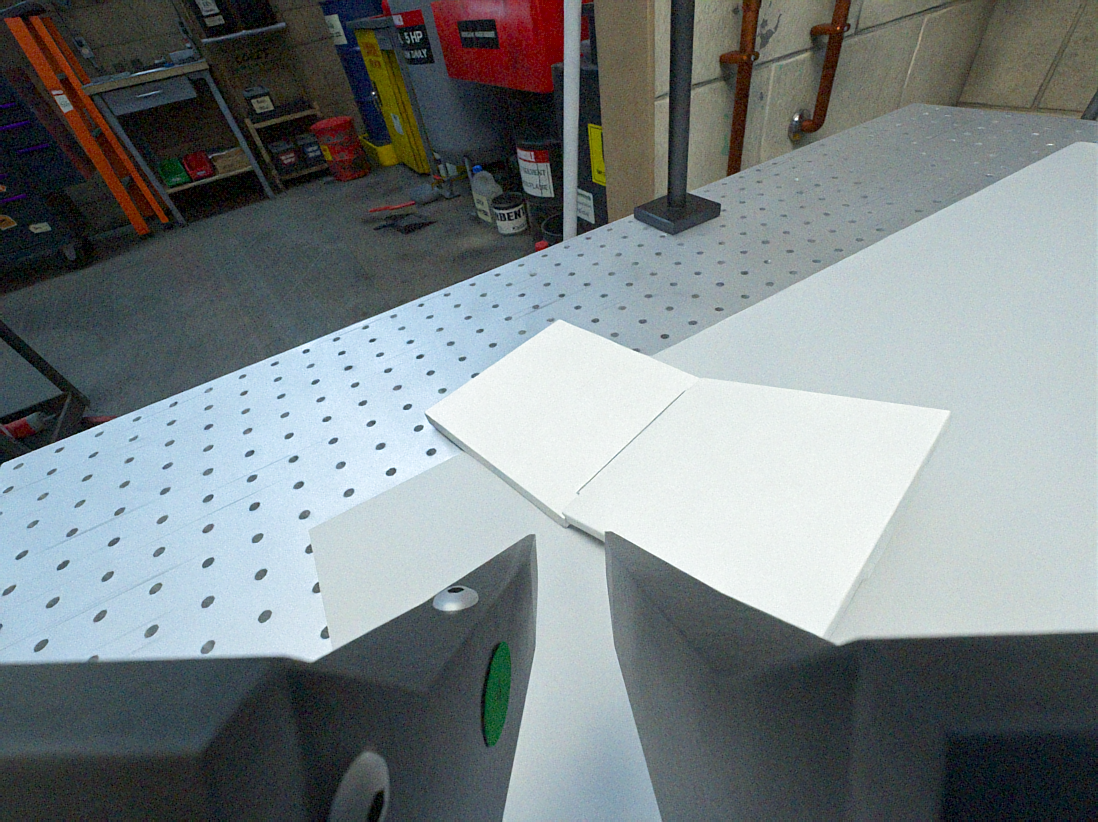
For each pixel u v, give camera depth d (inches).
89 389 76.23
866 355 11.14
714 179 33.25
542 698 6.92
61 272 120.76
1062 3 35.56
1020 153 18.07
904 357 10.91
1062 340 10.57
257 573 9.38
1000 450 8.79
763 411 8.91
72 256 118.63
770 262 15.10
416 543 9.18
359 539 9.45
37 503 11.79
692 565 6.67
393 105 125.41
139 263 117.00
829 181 18.77
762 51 29.59
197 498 11.10
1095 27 34.74
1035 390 9.67
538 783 6.21
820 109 32.34
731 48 28.38
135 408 70.26
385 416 12.26
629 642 2.95
